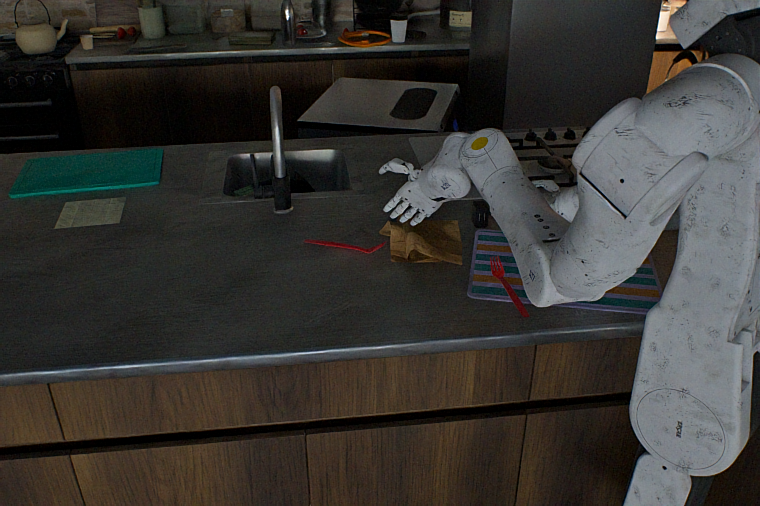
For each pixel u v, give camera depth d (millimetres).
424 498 1592
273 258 1628
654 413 1003
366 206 1863
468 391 1452
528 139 2263
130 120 3519
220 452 1448
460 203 1878
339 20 3980
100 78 3401
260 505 1537
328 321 1410
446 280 1544
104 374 1295
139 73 3413
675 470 1054
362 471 1525
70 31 3782
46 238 1713
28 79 3303
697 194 877
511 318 1419
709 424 946
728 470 1682
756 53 795
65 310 1444
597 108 3087
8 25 3771
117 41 3520
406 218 1457
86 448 1419
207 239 1707
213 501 1513
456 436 1510
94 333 1375
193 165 2108
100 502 1474
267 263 1608
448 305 1459
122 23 3753
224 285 1527
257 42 3503
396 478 1549
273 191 1803
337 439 1471
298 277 1555
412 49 3506
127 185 1965
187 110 3532
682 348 934
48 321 1410
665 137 686
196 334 1373
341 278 1552
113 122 3512
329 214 1823
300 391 1397
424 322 1407
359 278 1551
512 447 1548
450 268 1588
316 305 1460
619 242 765
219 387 1367
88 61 3336
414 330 1384
